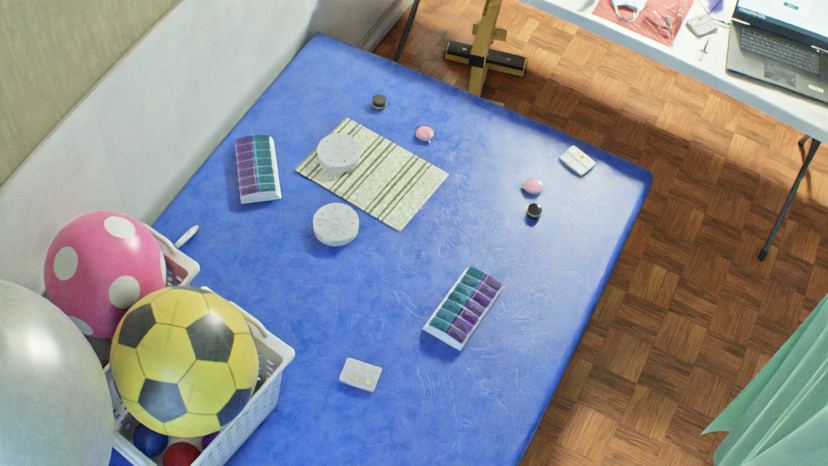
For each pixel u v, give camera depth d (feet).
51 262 6.456
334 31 10.542
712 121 11.527
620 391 9.282
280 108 9.181
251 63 8.999
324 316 7.862
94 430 5.100
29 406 4.678
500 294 8.091
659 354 9.551
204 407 5.967
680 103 11.666
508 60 11.630
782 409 5.508
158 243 7.269
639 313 9.827
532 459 8.814
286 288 7.996
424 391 7.523
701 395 9.293
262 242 8.255
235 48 8.558
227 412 6.132
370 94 9.350
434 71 11.689
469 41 12.048
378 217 8.467
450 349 7.757
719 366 9.499
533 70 11.813
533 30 12.255
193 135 8.539
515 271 8.237
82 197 7.199
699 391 9.319
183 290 6.234
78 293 6.354
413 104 9.305
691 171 11.017
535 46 12.076
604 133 11.269
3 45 5.533
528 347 7.809
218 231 8.295
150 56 7.266
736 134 11.431
